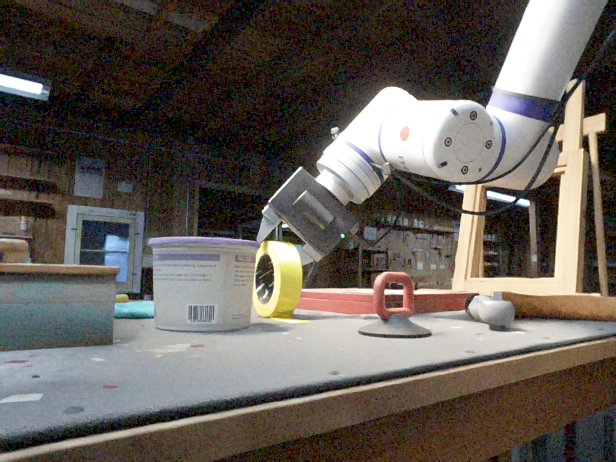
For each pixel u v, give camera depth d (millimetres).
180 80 3728
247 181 5791
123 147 4861
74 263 4126
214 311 467
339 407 250
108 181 4737
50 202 4178
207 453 201
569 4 516
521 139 576
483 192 1292
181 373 261
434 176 547
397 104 605
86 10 2244
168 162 5161
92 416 180
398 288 6588
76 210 4173
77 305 351
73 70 3944
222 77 4054
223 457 206
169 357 312
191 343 381
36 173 4332
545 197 8821
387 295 714
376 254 7117
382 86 4198
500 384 354
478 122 515
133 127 4961
